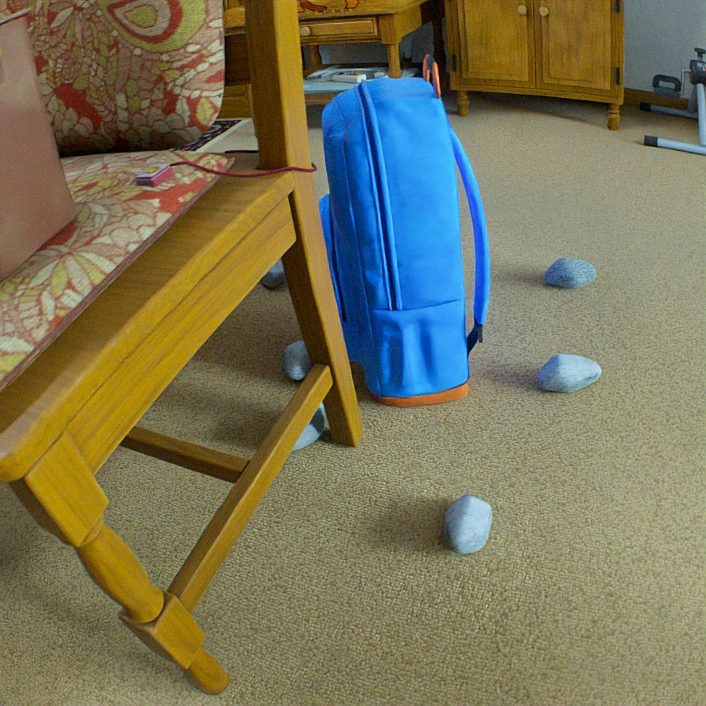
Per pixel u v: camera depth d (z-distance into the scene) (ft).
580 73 5.488
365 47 7.389
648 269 3.741
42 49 1.708
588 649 1.927
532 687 1.851
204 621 2.198
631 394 2.899
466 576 2.256
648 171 4.954
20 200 1.247
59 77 1.744
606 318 3.391
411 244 2.458
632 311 3.415
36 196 1.297
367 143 2.296
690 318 3.304
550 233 4.204
